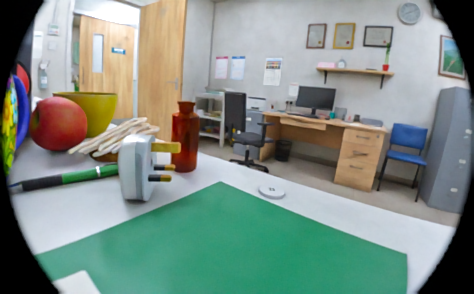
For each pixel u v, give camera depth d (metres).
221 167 0.248
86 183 0.173
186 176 0.213
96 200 0.150
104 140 0.224
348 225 0.151
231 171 0.238
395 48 2.433
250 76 3.662
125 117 4.305
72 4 1.976
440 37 2.093
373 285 0.087
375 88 2.641
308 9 2.964
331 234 0.127
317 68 2.823
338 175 2.412
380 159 2.715
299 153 3.347
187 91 3.770
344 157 2.350
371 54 2.605
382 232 0.143
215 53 4.018
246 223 0.132
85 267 0.082
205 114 3.913
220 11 3.825
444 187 1.855
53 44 1.930
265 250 0.109
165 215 0.132
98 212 0.136
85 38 3.315
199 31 3.710
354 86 2.784
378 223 0.154
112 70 3.866
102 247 0.097
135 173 0.149
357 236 0.138
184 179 0.206
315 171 2.827
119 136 0.249
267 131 3.000
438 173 1.884
